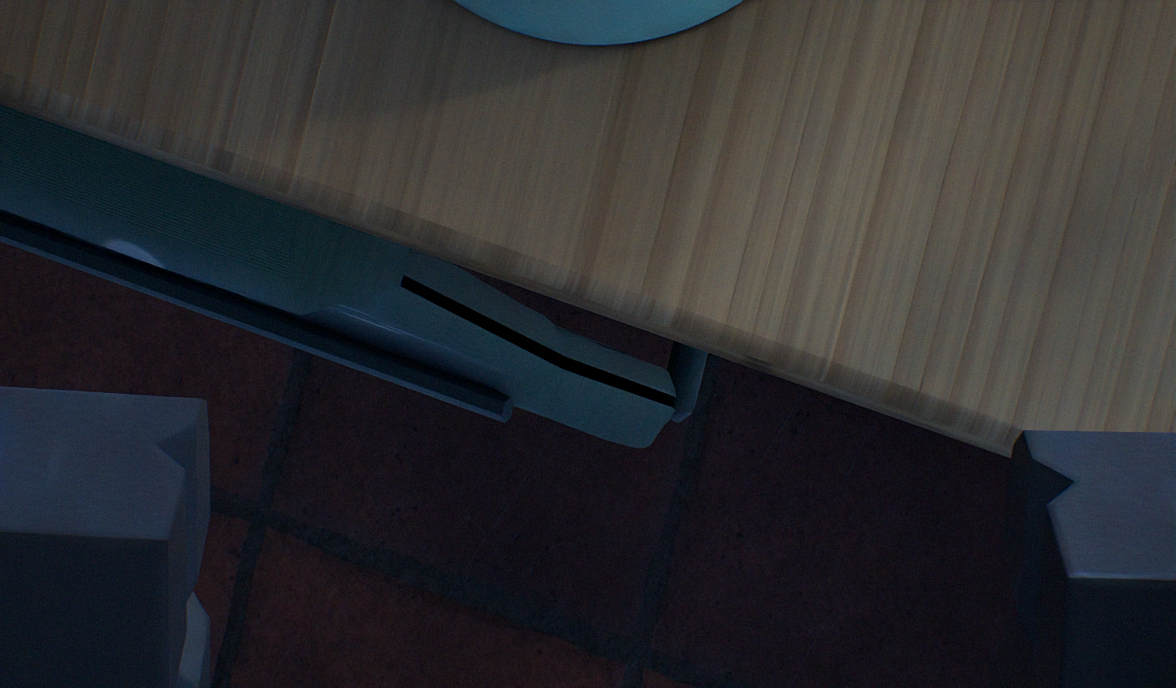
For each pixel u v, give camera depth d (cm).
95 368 132.9
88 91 38.3
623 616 128.2
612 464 128.5
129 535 13.7
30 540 13.6
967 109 36.3
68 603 13.7
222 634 131.3
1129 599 13.8
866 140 36.5
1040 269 36.1
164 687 13.9
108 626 13.8
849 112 36.6
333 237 49.2
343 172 37.7
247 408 131.6
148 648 13.8
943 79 36.4
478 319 87.5
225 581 131.4
